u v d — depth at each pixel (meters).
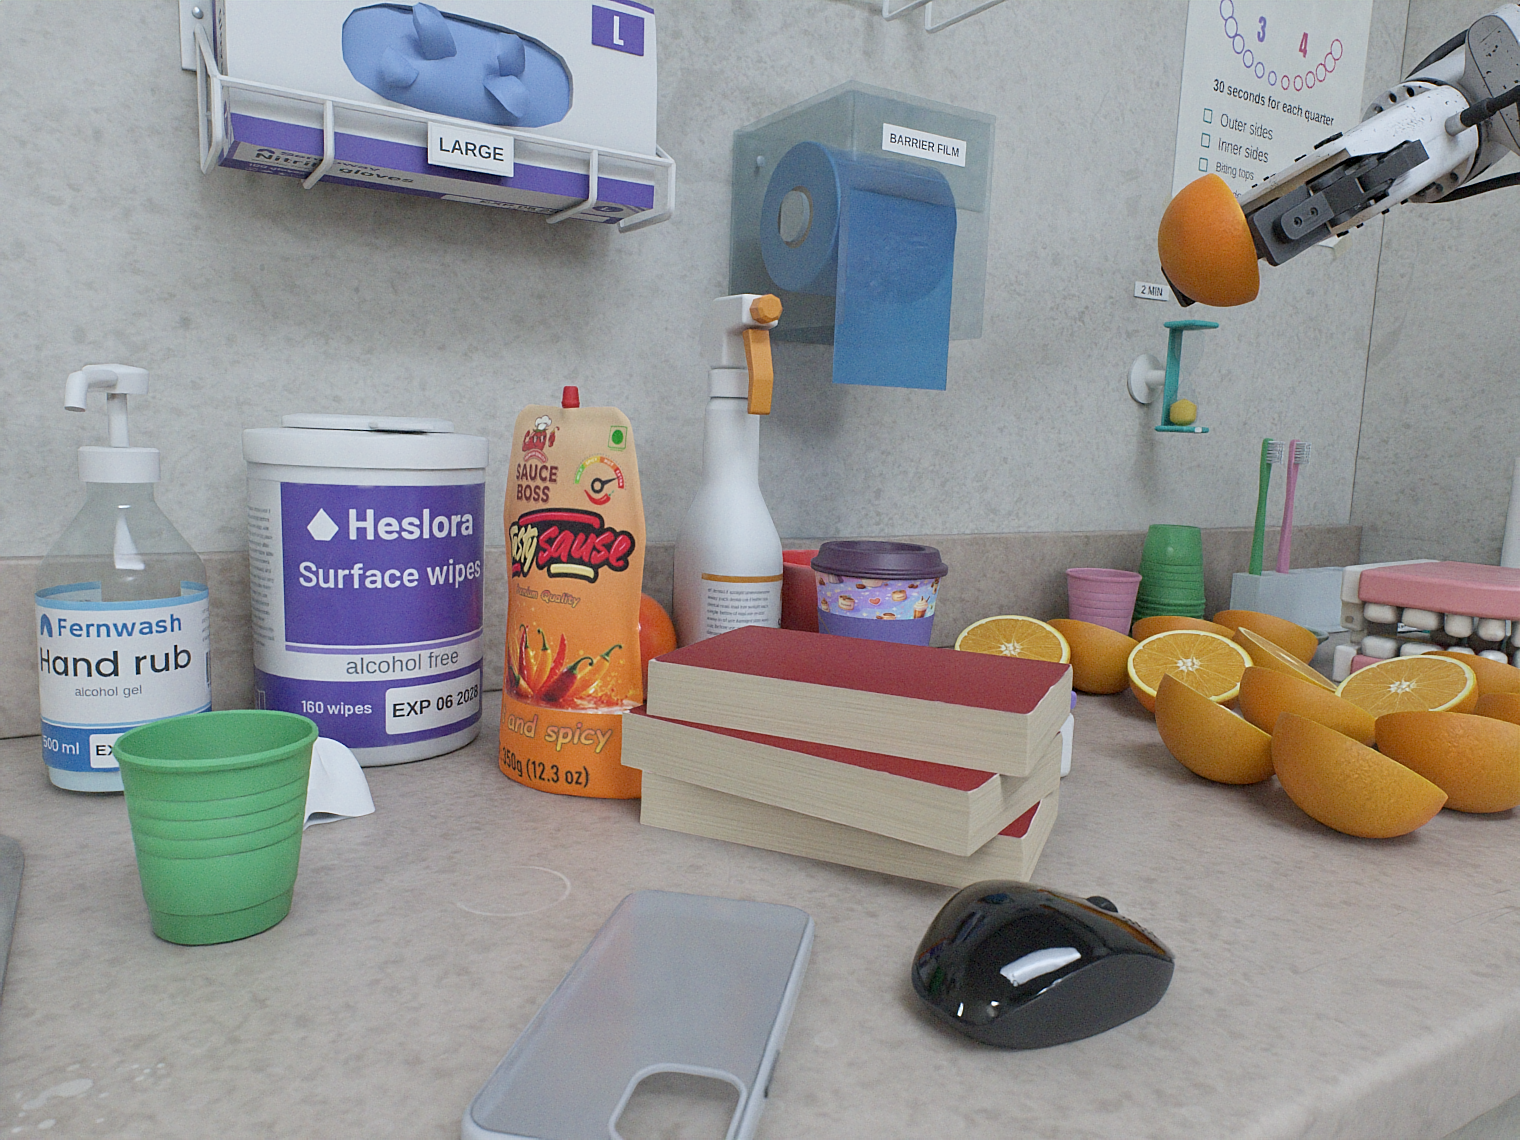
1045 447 1.007
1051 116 0.957
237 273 0.639
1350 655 0.860
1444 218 1.184
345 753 0.503
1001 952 0.331
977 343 0.946
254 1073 0.304
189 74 0.614
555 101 0.638
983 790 0.420
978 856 0.441
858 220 0.712
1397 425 1.233
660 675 0.497
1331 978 0.383
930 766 0.440
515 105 0.608
